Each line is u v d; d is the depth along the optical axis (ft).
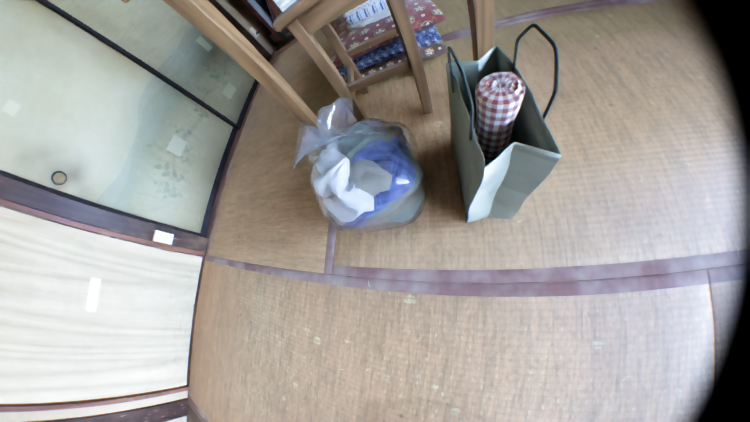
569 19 0.964
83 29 1.622
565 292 0.779
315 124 1.951
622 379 0.400
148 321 2.448
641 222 0.551
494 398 0.812
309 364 1.634
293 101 1.670
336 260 1.839
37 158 1.422
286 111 3.301
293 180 2.558
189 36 3.161
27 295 1.175
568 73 0.977
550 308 0.811
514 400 0.739
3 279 0.969
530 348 0.806
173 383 2.505
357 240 1.781
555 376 0.655
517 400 0.729
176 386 2.530
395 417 1.092
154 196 2.878
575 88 0.935
